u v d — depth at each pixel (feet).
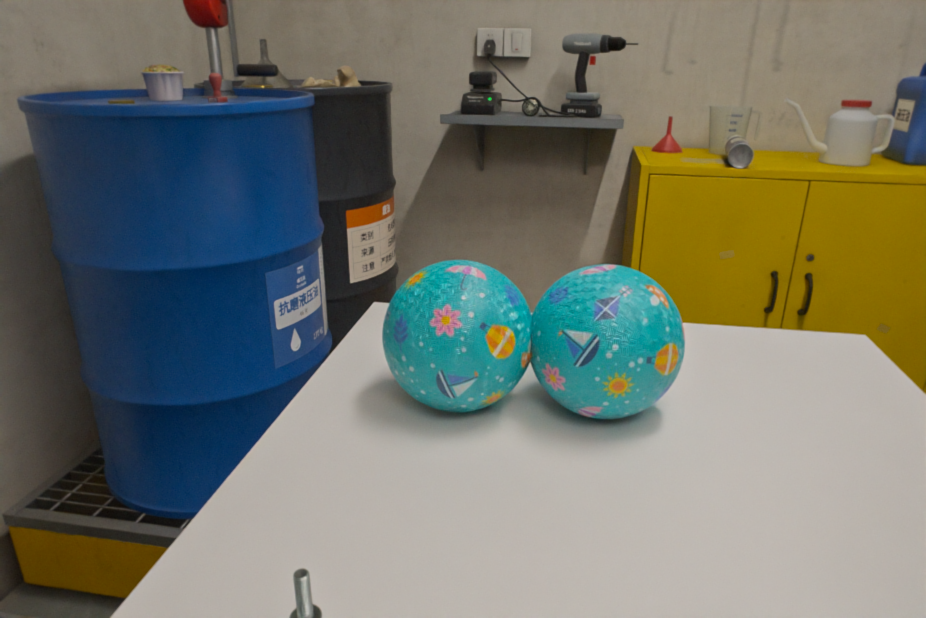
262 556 1.819
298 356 4.862
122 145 3.837
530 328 2.444
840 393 2.730
